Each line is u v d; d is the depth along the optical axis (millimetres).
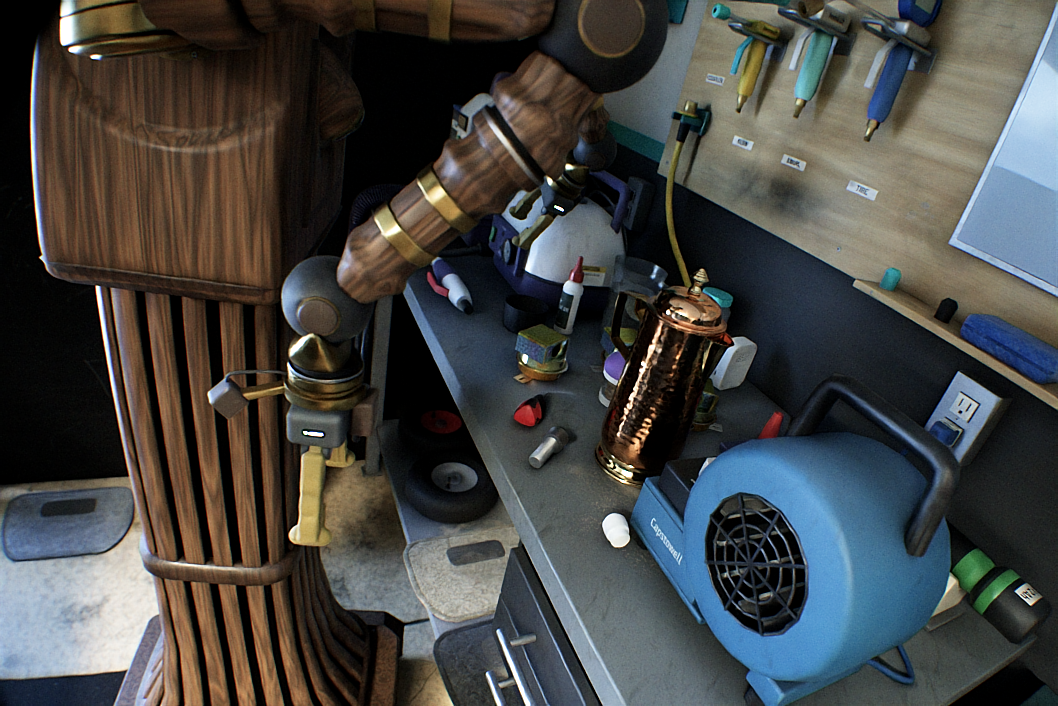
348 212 1533
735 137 1151
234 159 463
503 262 1148
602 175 1178
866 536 429
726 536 527
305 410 481
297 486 795
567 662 644
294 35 436
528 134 394
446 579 1410
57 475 1526
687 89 1270
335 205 737
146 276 494
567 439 778
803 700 543
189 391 631
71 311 1331
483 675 1220
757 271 1144
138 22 304
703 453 879
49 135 413
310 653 942
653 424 712
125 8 295
